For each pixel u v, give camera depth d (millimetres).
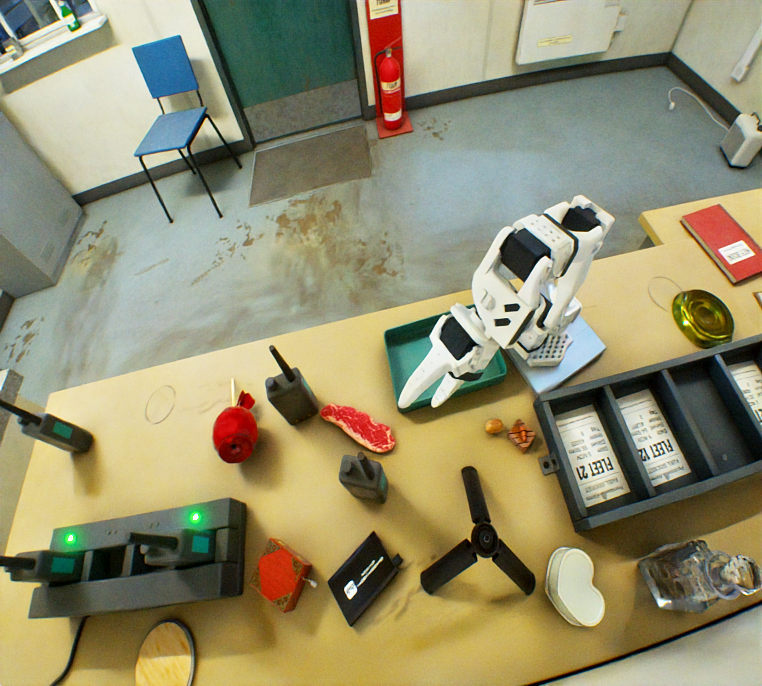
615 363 542
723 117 2201
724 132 2135
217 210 2224
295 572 423
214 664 413
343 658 405
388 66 2160
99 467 558
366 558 442
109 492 535
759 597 373
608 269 628
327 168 2368
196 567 407
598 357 550
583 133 2254
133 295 2026
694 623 374
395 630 413
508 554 383
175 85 2006
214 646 422
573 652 381
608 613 393
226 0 1910
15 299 2183
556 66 2511
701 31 2226
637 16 2294
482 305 293
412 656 399
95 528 452
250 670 407
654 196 1915
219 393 600
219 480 527
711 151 2055
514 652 389
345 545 466
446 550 449
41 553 377
